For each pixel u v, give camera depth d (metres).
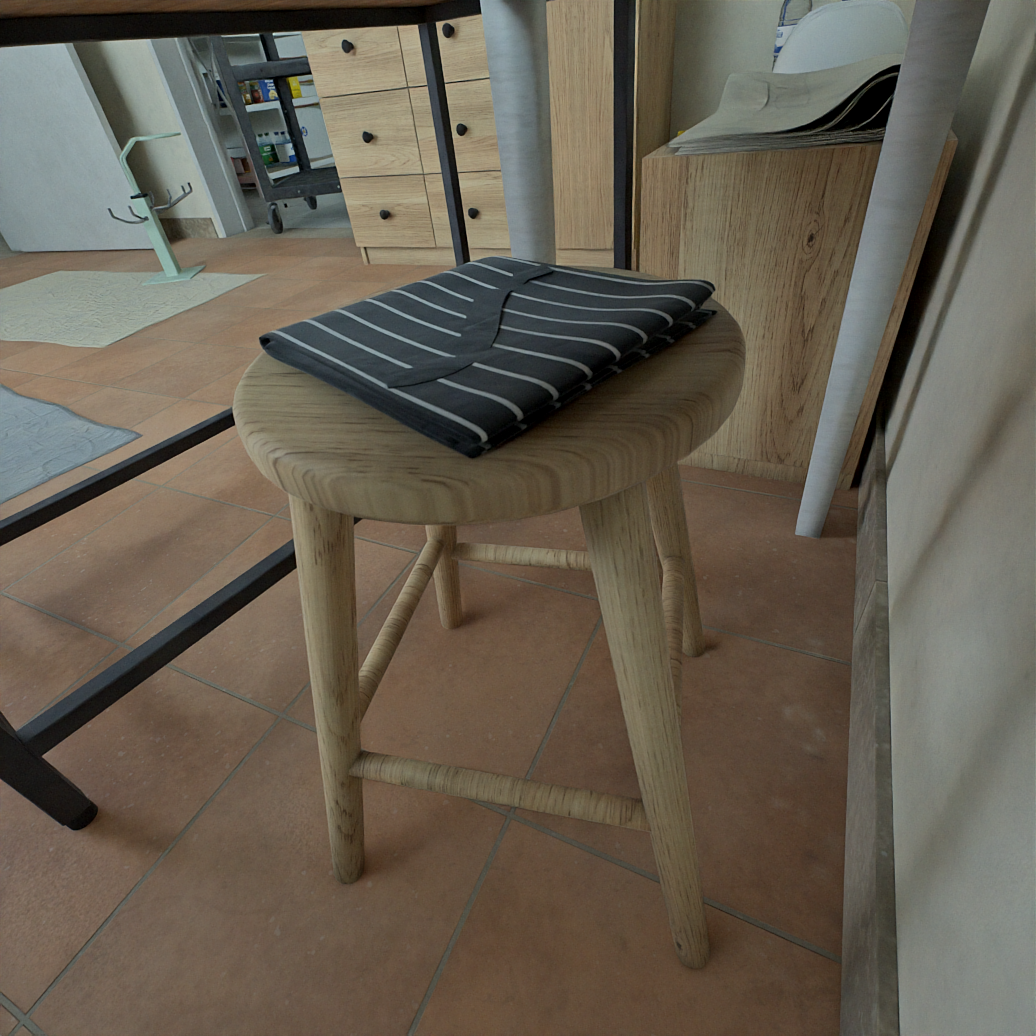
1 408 1.508
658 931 0.479
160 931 0.517
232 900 0.531
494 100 0.653
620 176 1.062
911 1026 0.333
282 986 0.476
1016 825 0.266
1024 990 0.234
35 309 2.270
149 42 2.562
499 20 0.605
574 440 0.240
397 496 0.239
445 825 0.564
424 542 0.906
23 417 1.448
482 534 0.907
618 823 0.399
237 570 0.899
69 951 0.513
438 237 2.074
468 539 0.901
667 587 0.522
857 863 0.463
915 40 0.490
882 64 0.861
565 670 0.692
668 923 0.483
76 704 0.559
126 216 2.904
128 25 0.768
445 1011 0.453
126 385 1.552
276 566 0.695
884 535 0.676
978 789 0.310
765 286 0.776
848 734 0.594
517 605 0.782
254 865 0.553
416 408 0.251
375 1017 0.454
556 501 0.241
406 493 0.237
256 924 0.513
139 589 0.887
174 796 0.616
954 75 0.493
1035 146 0.446
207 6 0.794
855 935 0.429
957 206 0.680
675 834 0.383
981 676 0.335
